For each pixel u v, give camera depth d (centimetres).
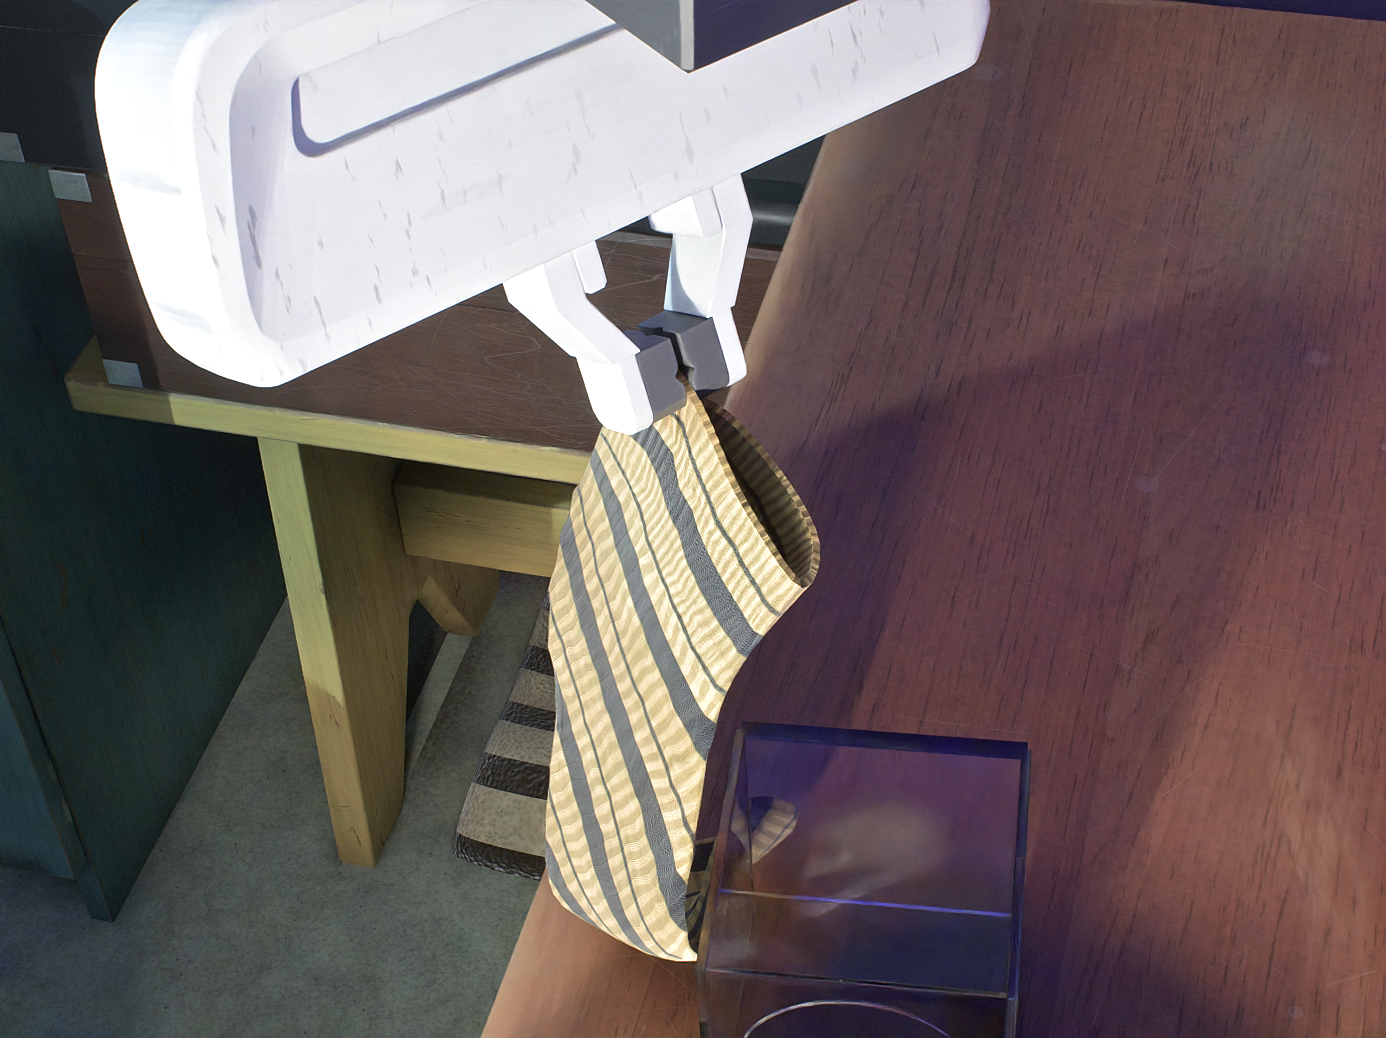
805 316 86.4
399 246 47.2
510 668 183.5
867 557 77.4
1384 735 70.9
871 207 90.9
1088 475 79.6
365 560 159.2
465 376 133.3
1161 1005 64.5
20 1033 161.6
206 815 174.5
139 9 46.9
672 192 50.5
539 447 136.1
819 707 72.8
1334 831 68.5
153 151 45.0
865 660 74.1
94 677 159.4
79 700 157.8
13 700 149.4
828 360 84.6
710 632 55.3
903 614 75.5
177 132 44.0
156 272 46.9
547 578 190.0
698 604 55.3
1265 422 81.1
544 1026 65.0
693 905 65.6
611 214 49.7
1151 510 78.3
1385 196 89.8
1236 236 88.5
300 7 44.2
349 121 46.4
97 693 160.2
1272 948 65.7
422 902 167.8
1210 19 99.0
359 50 46.0
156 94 44.4
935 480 79.8
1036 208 90.3
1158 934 66.2
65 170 130.5
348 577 156.5
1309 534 77.1
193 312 46.0
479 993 162.1
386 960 164.4
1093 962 65.6
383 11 45.6
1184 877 67.6
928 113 95.2
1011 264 88.0
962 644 74.4
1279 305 85.5
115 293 136.0
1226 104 94.6
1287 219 89.1
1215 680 72.8
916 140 93.9
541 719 174.4
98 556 157.5
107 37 47.2
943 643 74.5
